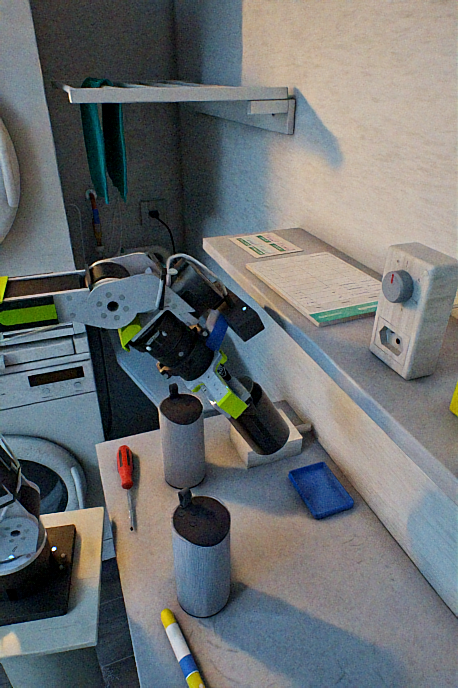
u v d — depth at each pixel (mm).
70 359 1197
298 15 785
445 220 568
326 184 796
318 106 777
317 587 714
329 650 636
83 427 1315
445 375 468
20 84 886
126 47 1399
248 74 1001
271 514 830
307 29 768
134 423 2093
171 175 1626
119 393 1987
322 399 946
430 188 581
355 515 829
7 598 646
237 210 1198
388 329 482
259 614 678
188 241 1699
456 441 385
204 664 621
